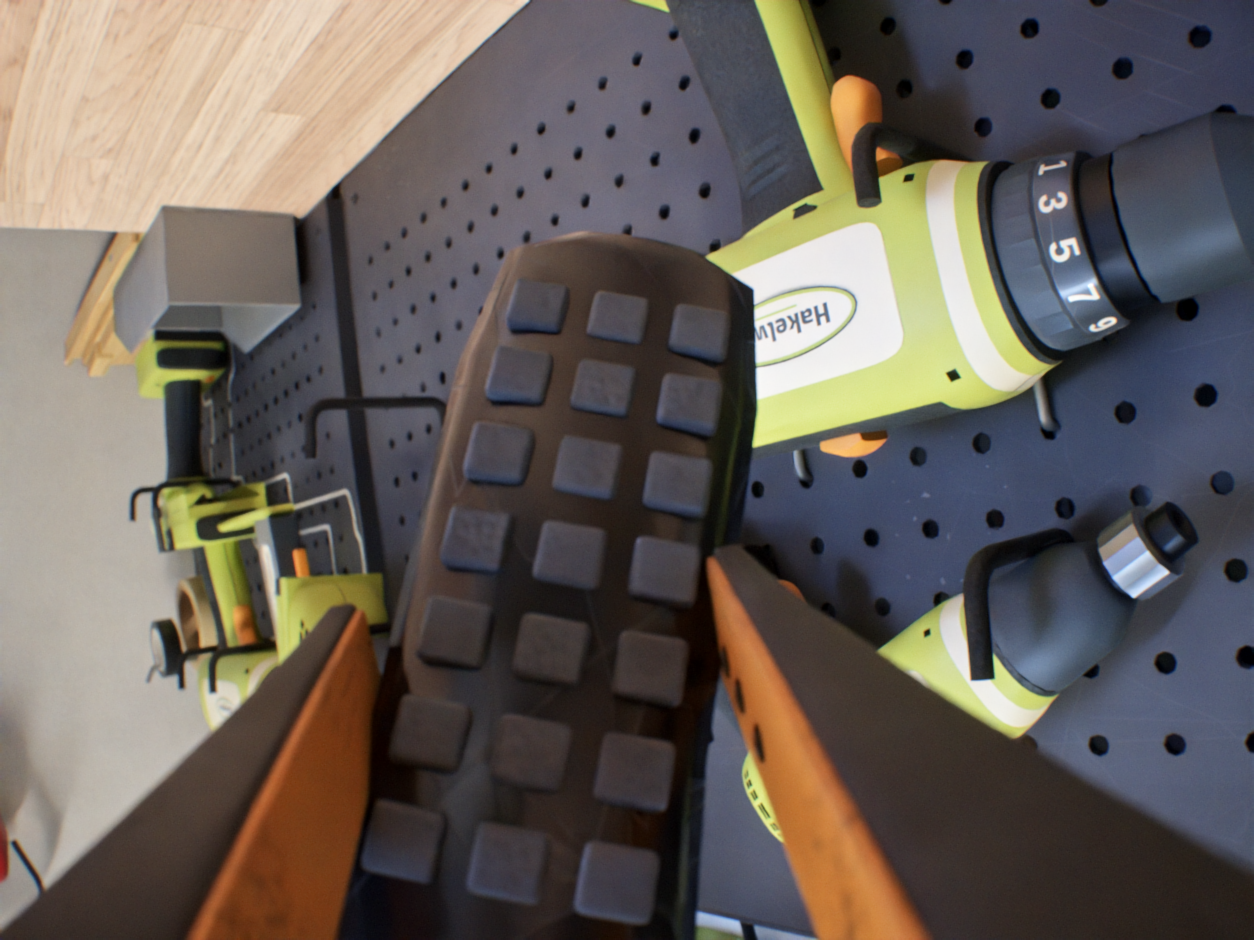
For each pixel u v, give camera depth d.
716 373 0.133
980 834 0.055
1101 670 0.273
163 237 0.622
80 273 0.972
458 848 0.098
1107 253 0.213
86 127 0.495
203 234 0.642
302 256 0.713
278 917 0.068
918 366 0.247
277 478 0.776
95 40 0.416
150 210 0.629
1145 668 0.262
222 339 0.857
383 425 0.619
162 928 0.055
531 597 0.114
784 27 0.289
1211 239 0.194
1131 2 0.249
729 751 0.397
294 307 0.690
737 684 0.103
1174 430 0.253
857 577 0.343
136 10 0.402
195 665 0.921
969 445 0.305
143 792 0.926
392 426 0.609
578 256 0.142
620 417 0.127
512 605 0.113
